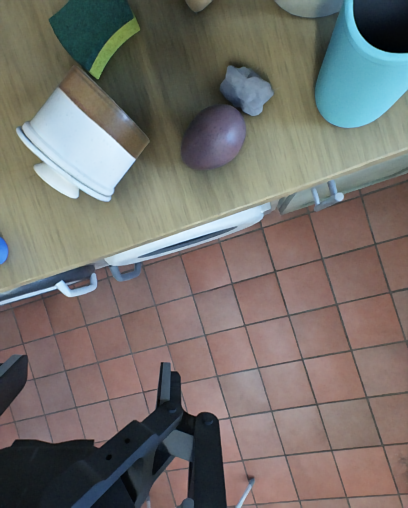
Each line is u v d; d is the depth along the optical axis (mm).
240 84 309
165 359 1366
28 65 383
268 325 1242
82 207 385
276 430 1277
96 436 1486
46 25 372
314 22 306
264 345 1254
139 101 355
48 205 396
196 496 104
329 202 429
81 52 336
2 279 423
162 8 339
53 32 371
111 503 99
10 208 410
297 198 631
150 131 355
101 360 1443
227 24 325
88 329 1445
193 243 988
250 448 1310
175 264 1312
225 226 631
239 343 1278
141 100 354
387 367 1155
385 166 638
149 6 342
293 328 1222
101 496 101
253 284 1240
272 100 321
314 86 311
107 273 1396
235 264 1250
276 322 1234
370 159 305
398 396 1156
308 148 317
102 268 1397
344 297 1165
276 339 1240
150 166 359
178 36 338
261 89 307
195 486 107
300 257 1188
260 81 306
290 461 1275
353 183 807
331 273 1167
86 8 330
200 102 339
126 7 320
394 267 1117
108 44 342
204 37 331
